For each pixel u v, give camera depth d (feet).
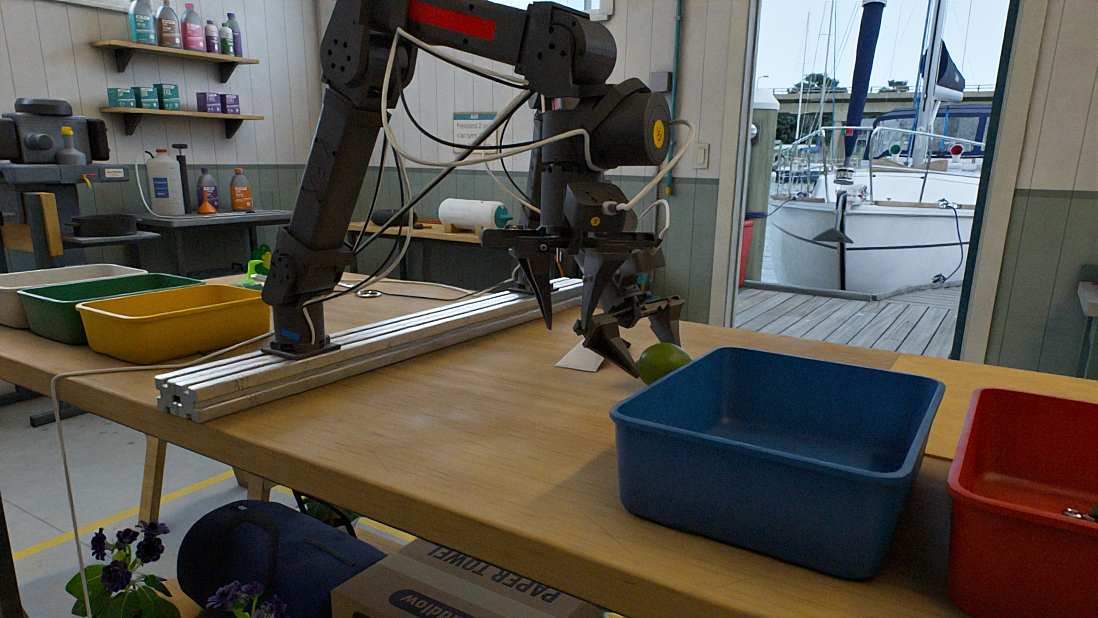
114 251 12.431
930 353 14.813
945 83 34.861
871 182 21.156
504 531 1.944
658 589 1.717
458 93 13.584
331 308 4.548
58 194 10.410
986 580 1.541
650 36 11.407
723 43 10.837
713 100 11.087
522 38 2.182
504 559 1.965
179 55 12.555
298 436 2.524
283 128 14.817
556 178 2.194
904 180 29.799
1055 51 8.799
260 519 4.573
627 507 2.004
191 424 2.669
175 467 8.901
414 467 2.294
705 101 11.155
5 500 8.018
